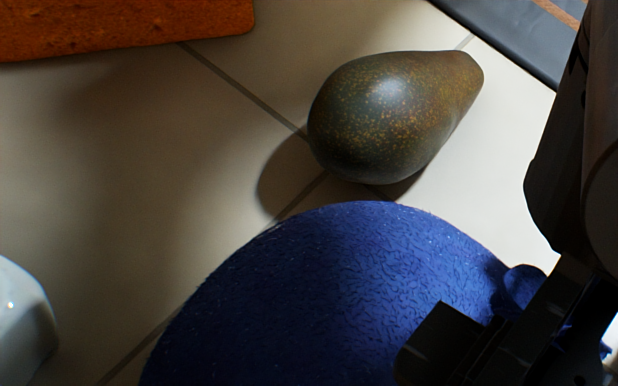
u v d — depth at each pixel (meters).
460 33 0.682
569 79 0.320
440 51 0.630
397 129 0.570
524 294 0.434
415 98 0.577
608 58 0.251
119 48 0.646
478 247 0.471
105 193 0.598
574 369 0.322
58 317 0.561
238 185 0.610
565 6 0.699
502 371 0.308
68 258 0.578
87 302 0.567
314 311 0.416
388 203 0.483
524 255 0.609
